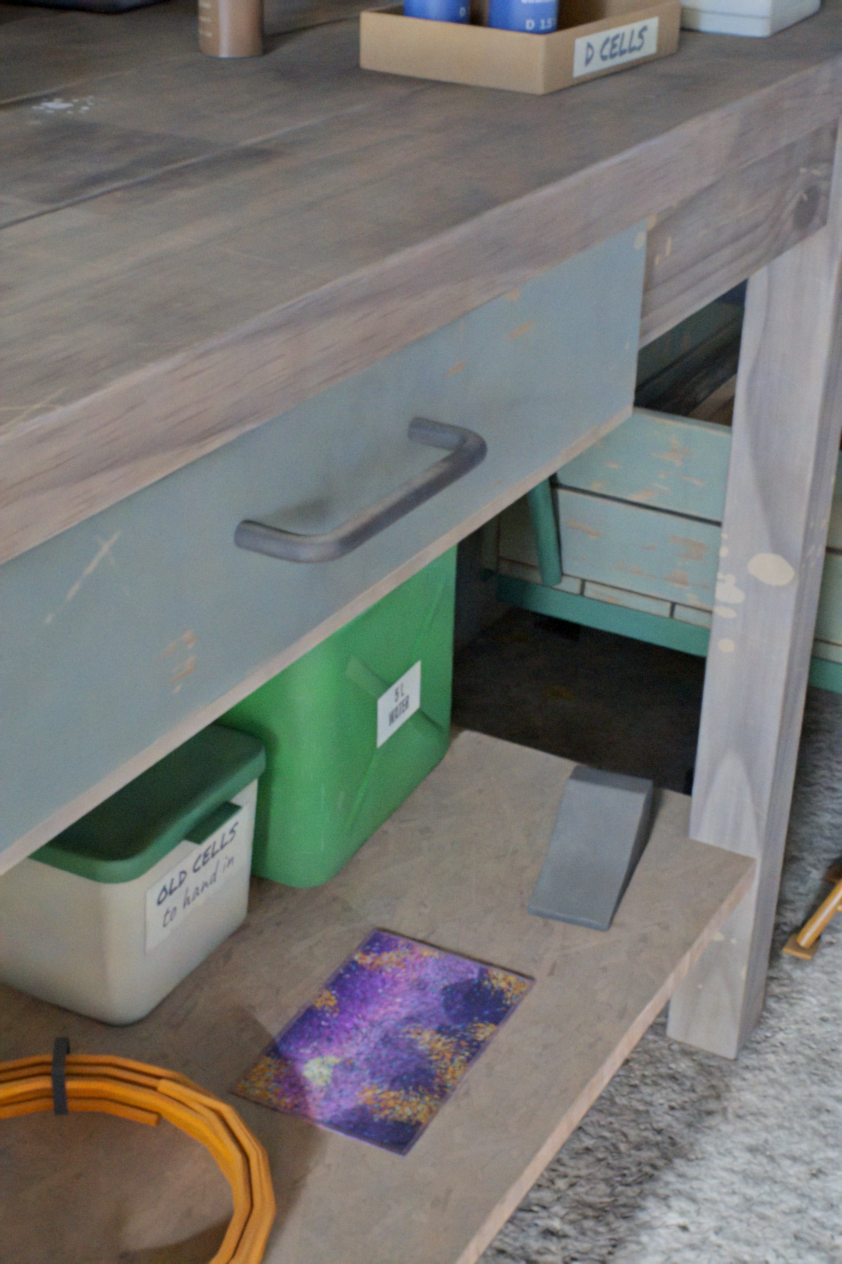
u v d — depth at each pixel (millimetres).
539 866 1401
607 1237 1330
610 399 925
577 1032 1232
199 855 1229
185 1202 1085
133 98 867
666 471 1717
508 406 823
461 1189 1101
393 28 923
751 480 1299
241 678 681
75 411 513
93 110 842
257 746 1271
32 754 581
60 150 772
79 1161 1112
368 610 1319
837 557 1666
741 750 1387
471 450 721
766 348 1256
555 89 903
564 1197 1365
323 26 1052
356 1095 1169
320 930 1323
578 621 1828
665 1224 1343
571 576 1815
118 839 1170
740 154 919
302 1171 1111
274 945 1306
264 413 597
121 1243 1055
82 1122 1142
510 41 892
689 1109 1452
